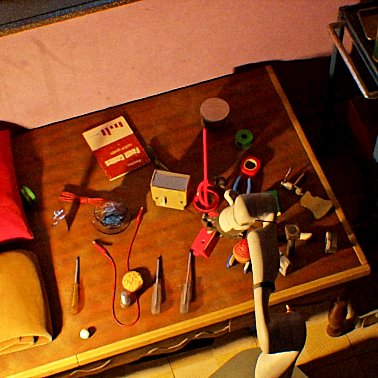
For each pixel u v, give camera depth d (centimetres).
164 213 304.2
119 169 312.7
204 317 284.5
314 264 293.1
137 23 298.9
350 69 299.8
